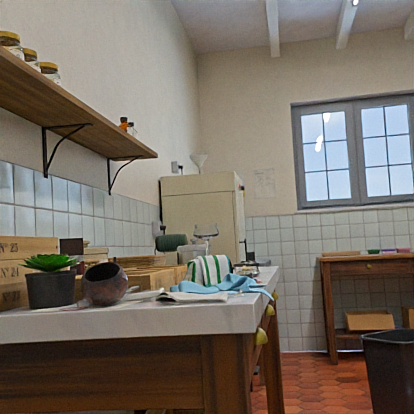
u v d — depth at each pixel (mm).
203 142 5374
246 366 960
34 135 1810
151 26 3595
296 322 5110
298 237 5162
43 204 1836
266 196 5235
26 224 1711
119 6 2903
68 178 2056
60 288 1061
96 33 2503
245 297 1022
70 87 2146
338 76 5213
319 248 5125
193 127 4954
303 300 5114
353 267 4479
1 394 1003
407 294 4976
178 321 929
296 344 5096
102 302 996
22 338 970
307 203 5274
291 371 4304
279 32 5056
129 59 3011
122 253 2636
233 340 937
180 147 4274
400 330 3057
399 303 4982
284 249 5175
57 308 1039
